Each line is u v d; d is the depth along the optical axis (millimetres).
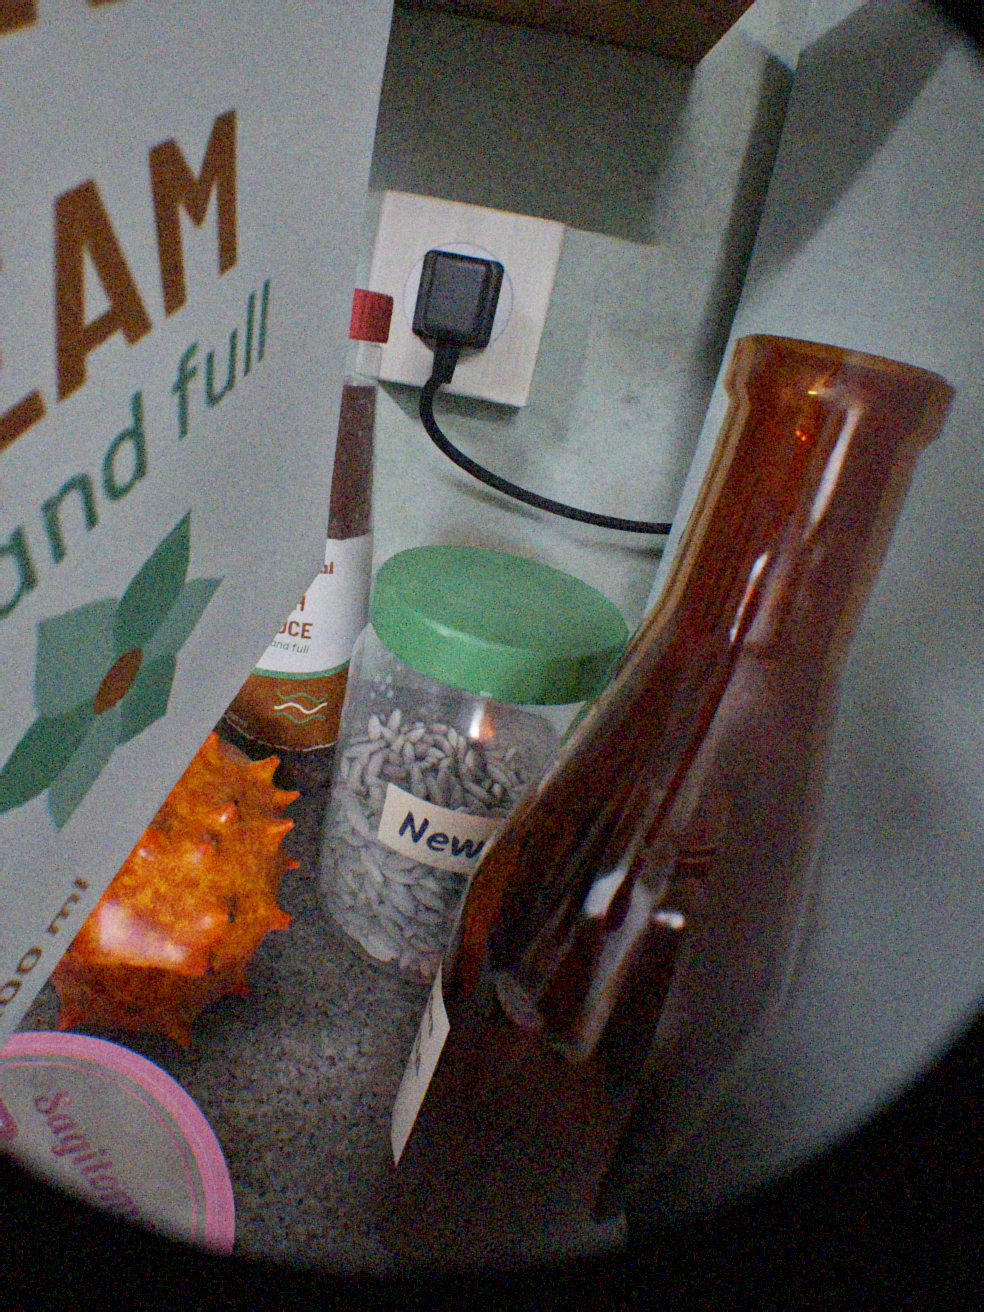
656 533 327
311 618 259
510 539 360
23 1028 165
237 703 276
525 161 303
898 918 119
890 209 169
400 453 351
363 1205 140
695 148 294
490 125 299
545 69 290
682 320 319
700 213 303
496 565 231
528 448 345
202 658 53
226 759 193
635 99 290
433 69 294
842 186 196
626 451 341
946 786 117
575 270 316
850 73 195
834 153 203
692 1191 150
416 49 291
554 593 215
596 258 314
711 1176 145
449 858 188
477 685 175
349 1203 140
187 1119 103
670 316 319
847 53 198
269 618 66
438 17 286
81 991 142
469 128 301
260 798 191
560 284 319
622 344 325
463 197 310
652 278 314
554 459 345
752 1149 135
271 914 170
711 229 305
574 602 211
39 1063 105
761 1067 146
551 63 289
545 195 307
